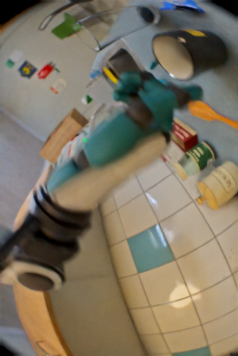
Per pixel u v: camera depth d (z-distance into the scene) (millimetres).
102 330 164
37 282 70
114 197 600
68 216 81
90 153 70
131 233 463
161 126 80
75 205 80
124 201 555
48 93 1504
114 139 65
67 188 74
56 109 1819
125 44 205
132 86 94
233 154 223
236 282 165
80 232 91
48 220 73
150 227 434
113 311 254
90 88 941
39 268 75
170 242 365
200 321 148
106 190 85
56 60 1050
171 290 275
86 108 2038
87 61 1286
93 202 86
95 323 177
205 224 324
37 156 1819
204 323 134
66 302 183
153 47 88
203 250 290
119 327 204
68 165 77
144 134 76
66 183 73
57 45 790
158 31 91
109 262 429
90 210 110
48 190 80
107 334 157
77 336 106
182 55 100
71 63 1217
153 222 434
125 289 354
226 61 60
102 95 1038
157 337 168
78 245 102
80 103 1915
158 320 222
